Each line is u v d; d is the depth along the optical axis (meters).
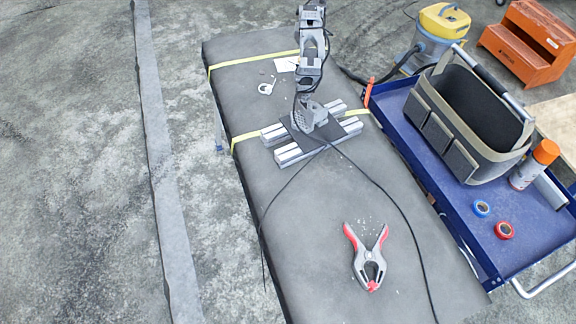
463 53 1.039
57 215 1.609
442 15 1.967
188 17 2.711
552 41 2.211
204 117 2.055
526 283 1.526
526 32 2.385
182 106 2.101
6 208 1.607
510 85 2.419
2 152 1.816
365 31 2.713
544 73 2.326
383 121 1.212
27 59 2.331
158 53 2.410
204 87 2.215
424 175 1.072
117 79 2.225
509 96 0.927
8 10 2.762
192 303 1.412
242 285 1.471
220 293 1.444
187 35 2.557
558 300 1.476
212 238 1.593
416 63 2.196
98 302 1.381
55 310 1.341
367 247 0.802
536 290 0.853
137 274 1.468
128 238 1.567
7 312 1.308
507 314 1.436
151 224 1.617
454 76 1.224
